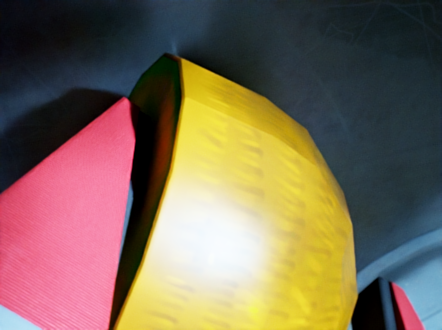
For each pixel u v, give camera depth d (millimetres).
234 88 116
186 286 98
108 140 104
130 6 140
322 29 146
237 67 146
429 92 152
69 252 82
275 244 103
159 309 98
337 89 150
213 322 100
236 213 101
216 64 145
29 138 145
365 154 154
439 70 151
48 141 146
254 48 145
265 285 102
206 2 142
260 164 106
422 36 149
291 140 113
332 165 154
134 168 107
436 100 153
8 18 139
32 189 86
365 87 150
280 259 103
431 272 164
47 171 90
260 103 117
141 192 108
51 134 146
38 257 78
